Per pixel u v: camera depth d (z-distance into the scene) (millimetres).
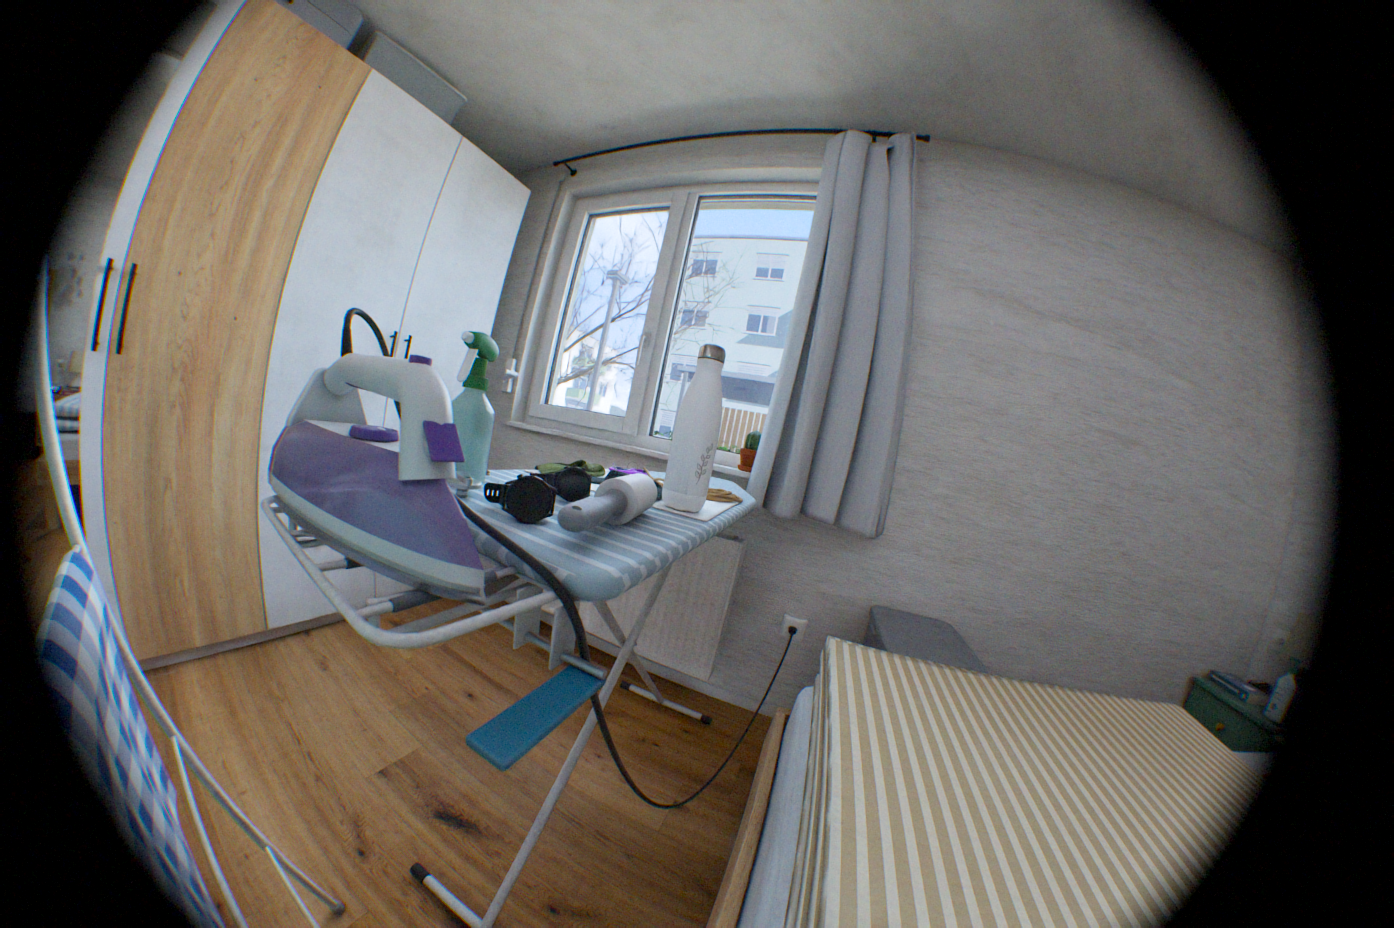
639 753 1009
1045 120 700
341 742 684
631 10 772
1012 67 591
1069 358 898
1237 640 543
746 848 441
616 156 1552
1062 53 457
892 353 1008
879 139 1106
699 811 818
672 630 1318
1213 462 646
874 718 481
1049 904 147
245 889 239
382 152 878
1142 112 445
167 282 452
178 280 478
